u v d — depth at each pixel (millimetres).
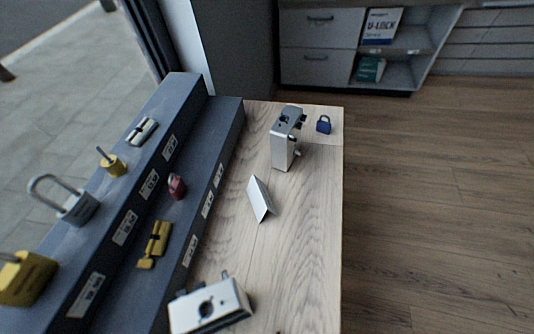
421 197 1204
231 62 869
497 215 1121
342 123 662
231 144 613
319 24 1345
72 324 336
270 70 1589
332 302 411
